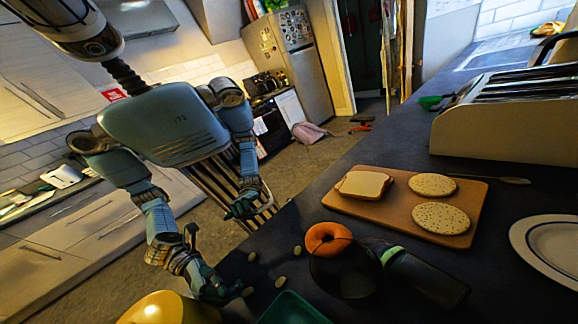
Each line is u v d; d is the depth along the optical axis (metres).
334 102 3.182
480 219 0.371
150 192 0.642
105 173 0.571
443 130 0.487
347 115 3.205
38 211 1.398
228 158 0.720
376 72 3.254
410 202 0.434
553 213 0.341
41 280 1.528
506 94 0.409
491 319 0.257
